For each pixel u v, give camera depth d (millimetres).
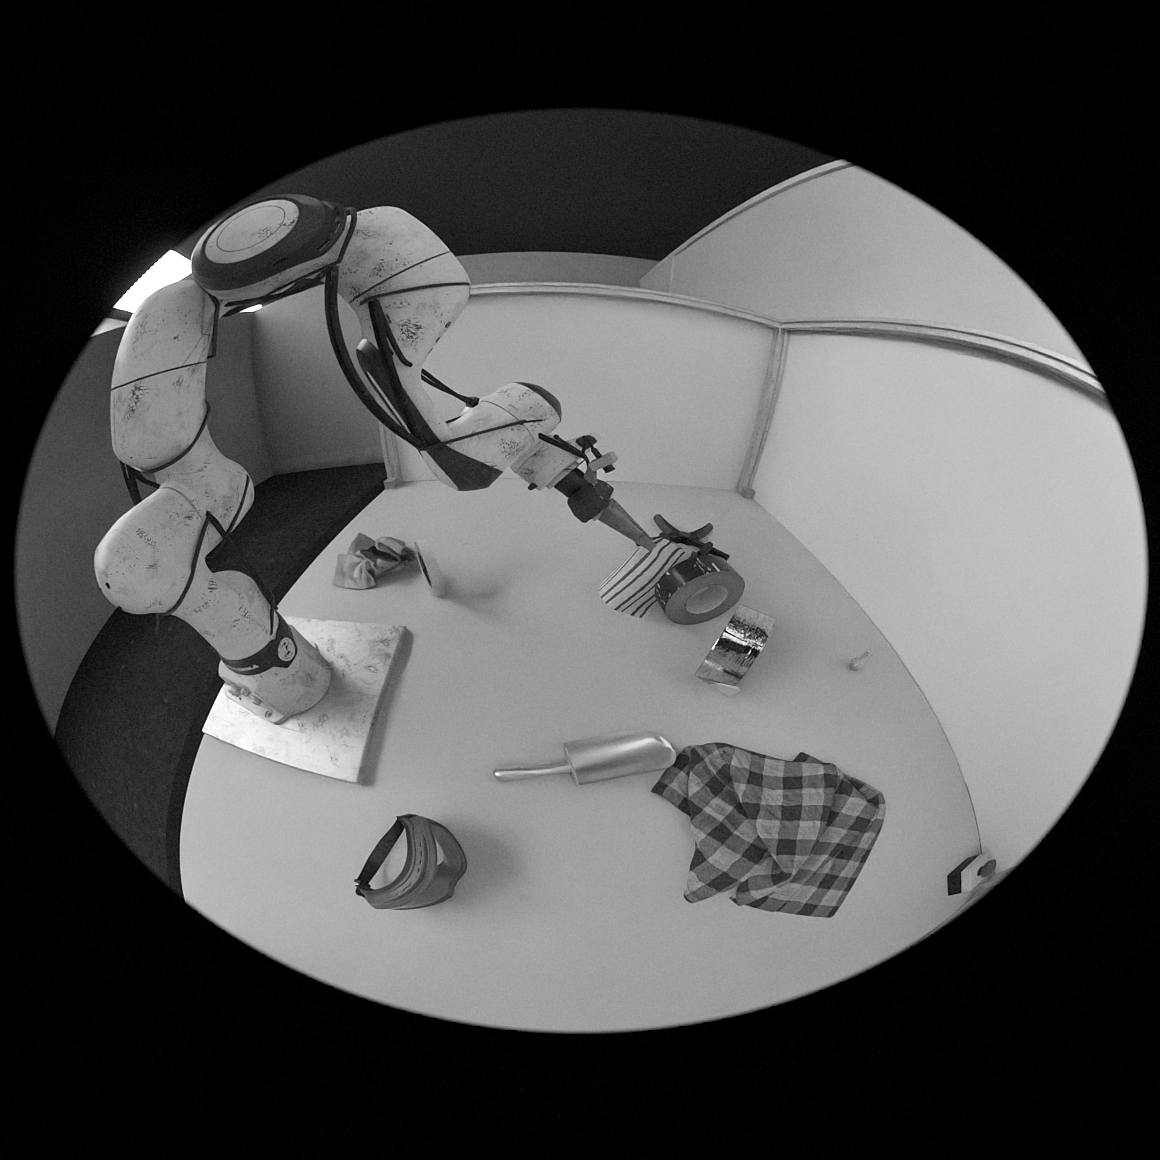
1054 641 160
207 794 190
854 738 386
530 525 892
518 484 1134
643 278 2122
